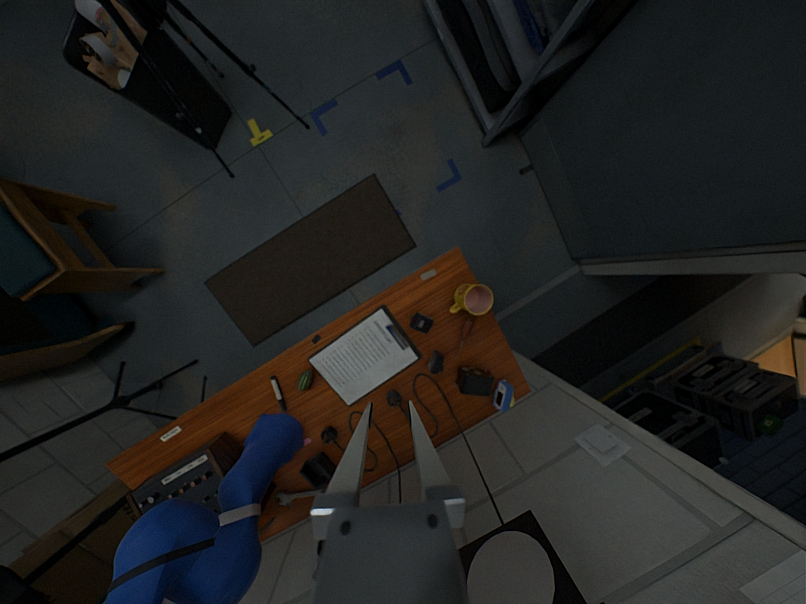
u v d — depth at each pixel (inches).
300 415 26.93
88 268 39.26
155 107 35.72
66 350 45.10
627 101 33.26
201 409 25.65
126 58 31.04
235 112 49.04
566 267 63.62
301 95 49.68
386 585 3.05
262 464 20.28
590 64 34.63
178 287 55.02
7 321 38.92
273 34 46.80
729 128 26.02
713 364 64.47
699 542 12.18
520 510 18.58
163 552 12.11
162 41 31.98
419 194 56.34
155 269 51.51
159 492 23.65
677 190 33.85
